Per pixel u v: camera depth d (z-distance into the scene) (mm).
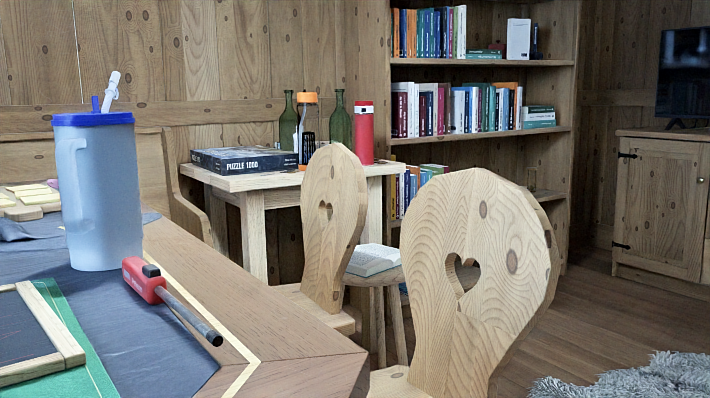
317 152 1505
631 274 2954
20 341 505
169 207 2118
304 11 2355
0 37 1817
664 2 3055
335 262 1380
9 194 1210
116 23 1998
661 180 2726
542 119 2833
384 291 2432
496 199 910
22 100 1883
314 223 1498
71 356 467
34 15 1866
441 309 1002
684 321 2437
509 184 893
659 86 2882
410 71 2698
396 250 1876
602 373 1921
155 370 472
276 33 2315
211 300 626
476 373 931
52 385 442
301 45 2381
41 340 506
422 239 1048
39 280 691
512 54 2693
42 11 1876
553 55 2936
